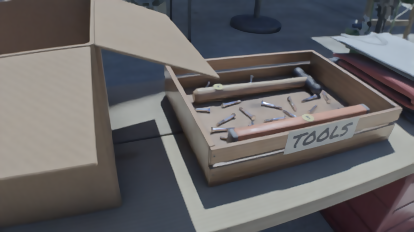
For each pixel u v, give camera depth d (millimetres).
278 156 457
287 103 641
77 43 546
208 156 418
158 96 666
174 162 487
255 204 418
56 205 362
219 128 541
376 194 681
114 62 1856
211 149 402
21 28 493
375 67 679
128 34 350
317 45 2306
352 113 525
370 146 539
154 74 1726
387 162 500
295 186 449
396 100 625
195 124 458
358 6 3915
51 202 356
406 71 601
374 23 2232
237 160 438
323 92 681
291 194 435
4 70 231
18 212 347
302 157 481
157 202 414
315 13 3272
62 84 223
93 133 186
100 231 367
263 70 725
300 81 685
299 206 419
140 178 452
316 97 660
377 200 676
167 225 382
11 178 154
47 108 200
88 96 214
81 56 256
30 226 361
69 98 211
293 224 882
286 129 483
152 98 658
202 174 466
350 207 775
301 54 738
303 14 3180
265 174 471
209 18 2805
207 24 2629
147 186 439
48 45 527
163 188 438
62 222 373
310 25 2806
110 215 390
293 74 727
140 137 540
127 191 428
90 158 170
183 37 455
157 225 381
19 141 174
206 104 623
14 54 250
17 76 226
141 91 683
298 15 3121
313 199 427
